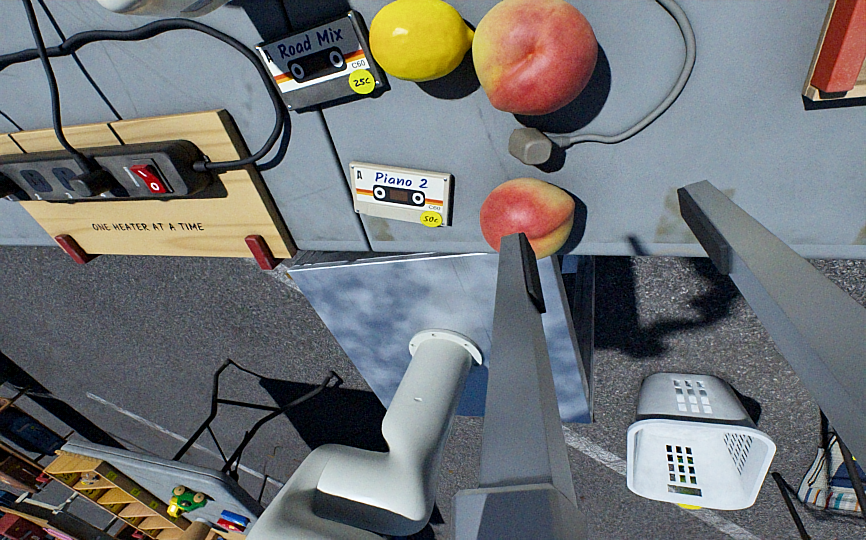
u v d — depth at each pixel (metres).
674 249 0.407
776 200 0.354
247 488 3.945
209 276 1.870
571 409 0.765
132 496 1.678
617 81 0.326
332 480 0.522
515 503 0.081
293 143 0.438
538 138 0.333
